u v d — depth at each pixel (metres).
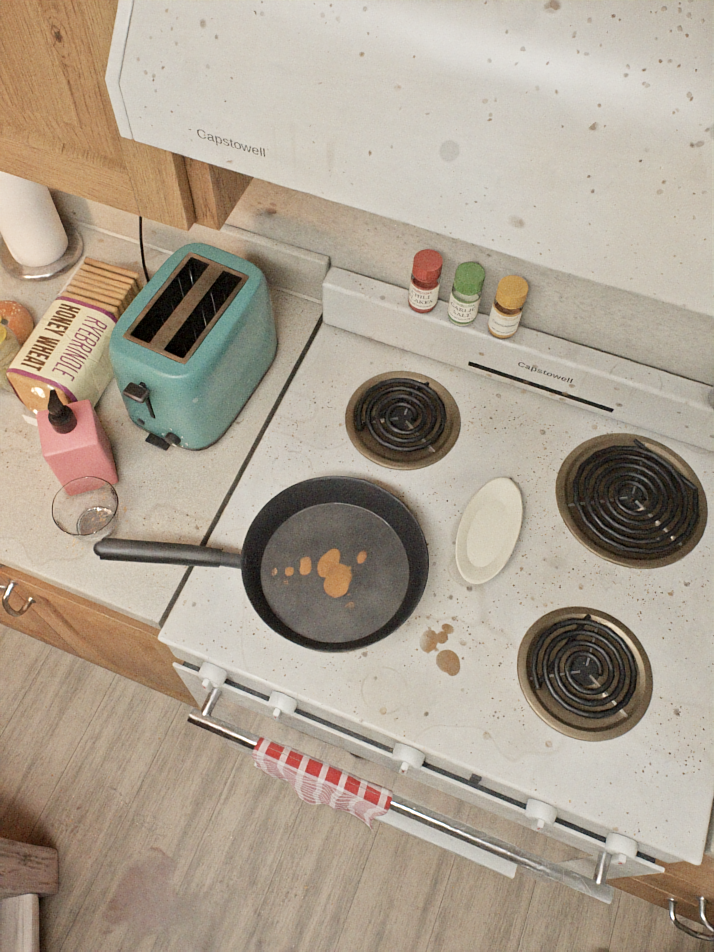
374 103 0.561
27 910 1.648
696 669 1.144
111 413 1.330
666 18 0.505
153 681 1.814
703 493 1.269
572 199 0.543
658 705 1.120
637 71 0.516
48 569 1.203
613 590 1.197
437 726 1.104
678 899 1.553
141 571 1.203
